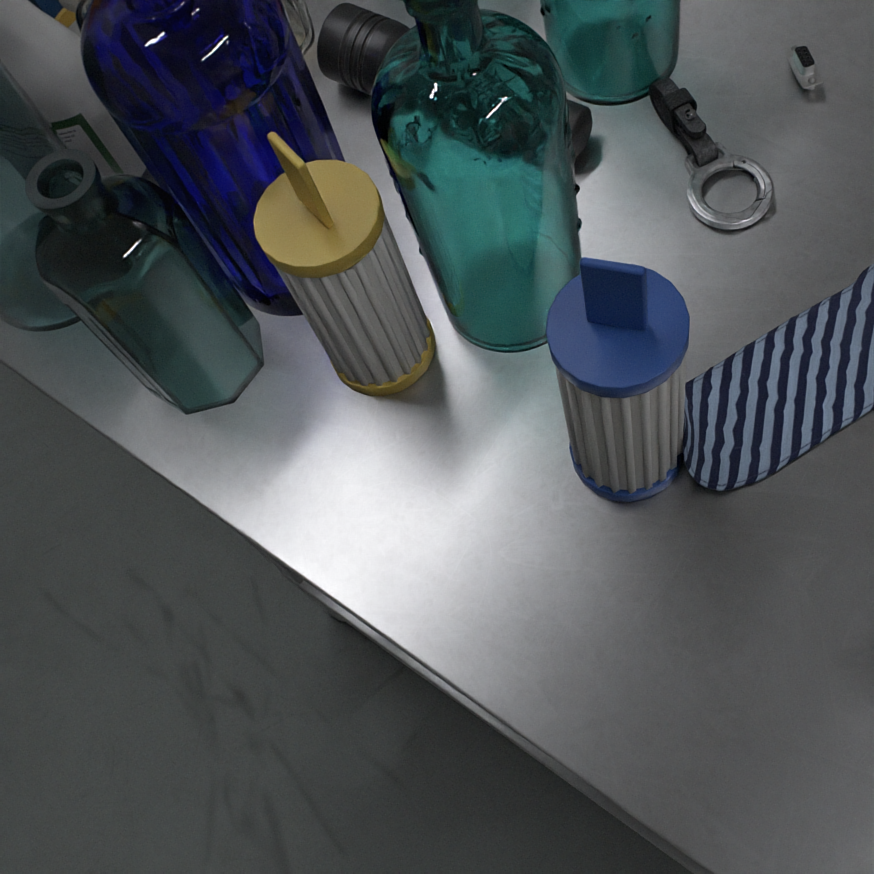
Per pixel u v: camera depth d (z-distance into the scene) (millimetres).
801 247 543
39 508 1568
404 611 487
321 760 1360
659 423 432
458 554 496
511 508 502
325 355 552
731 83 593
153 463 537
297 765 1361
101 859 1342
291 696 1400
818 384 506
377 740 1361
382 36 584
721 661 460
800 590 468
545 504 501
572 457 500
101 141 579
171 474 533
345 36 589
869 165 558
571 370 395
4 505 1578
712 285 540
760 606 467
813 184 558
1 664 1471
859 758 436
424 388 536
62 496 1572
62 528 1549
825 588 467
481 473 512
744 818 432
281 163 423
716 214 548
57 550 1535
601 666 465
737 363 517
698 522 487
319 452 528
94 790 1380
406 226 580
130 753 1395
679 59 606
